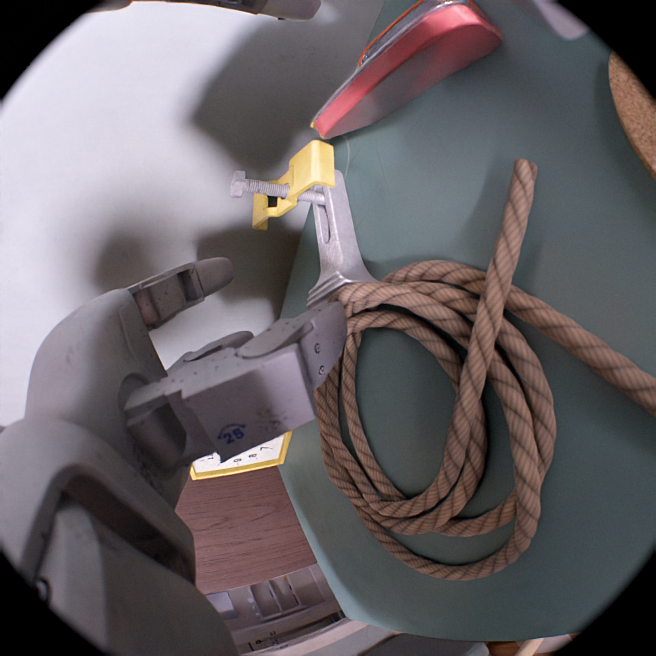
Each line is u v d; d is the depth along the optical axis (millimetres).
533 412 71
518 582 61
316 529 254
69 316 66
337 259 164
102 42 67
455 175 101
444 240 112
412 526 105
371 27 143
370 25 141
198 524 285
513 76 60
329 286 158
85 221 167
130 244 208
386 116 121
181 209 213
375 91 73
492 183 86
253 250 279
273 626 1484
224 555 262
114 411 52
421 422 128
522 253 80
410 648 705
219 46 122
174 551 50
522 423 69
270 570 264
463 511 99
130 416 58
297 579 2177
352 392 176
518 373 83
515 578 63
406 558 118
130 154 155
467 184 97
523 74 55
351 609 187
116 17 55
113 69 92
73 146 118
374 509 134
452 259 109
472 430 92
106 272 210
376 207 153
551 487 64
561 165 58
